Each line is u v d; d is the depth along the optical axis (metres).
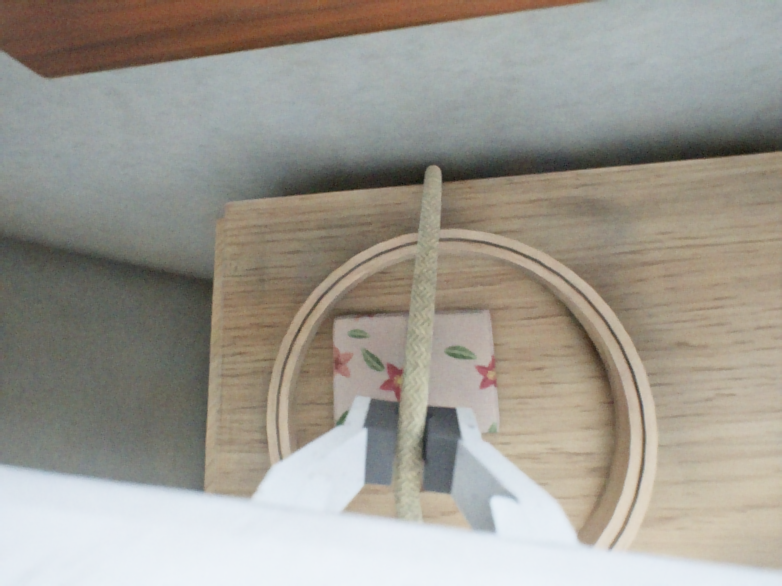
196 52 0.089
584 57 0.116
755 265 0.123
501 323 0.130
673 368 0.121
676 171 0.131
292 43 0.088
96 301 0.358
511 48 0.111
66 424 0.322
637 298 0.126
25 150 0.157
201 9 0.078
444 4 0.079
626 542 0.107
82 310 0.343
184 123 0.142
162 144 0.157
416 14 0.081
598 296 0.119
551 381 0.125
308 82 0.122
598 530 0.110
